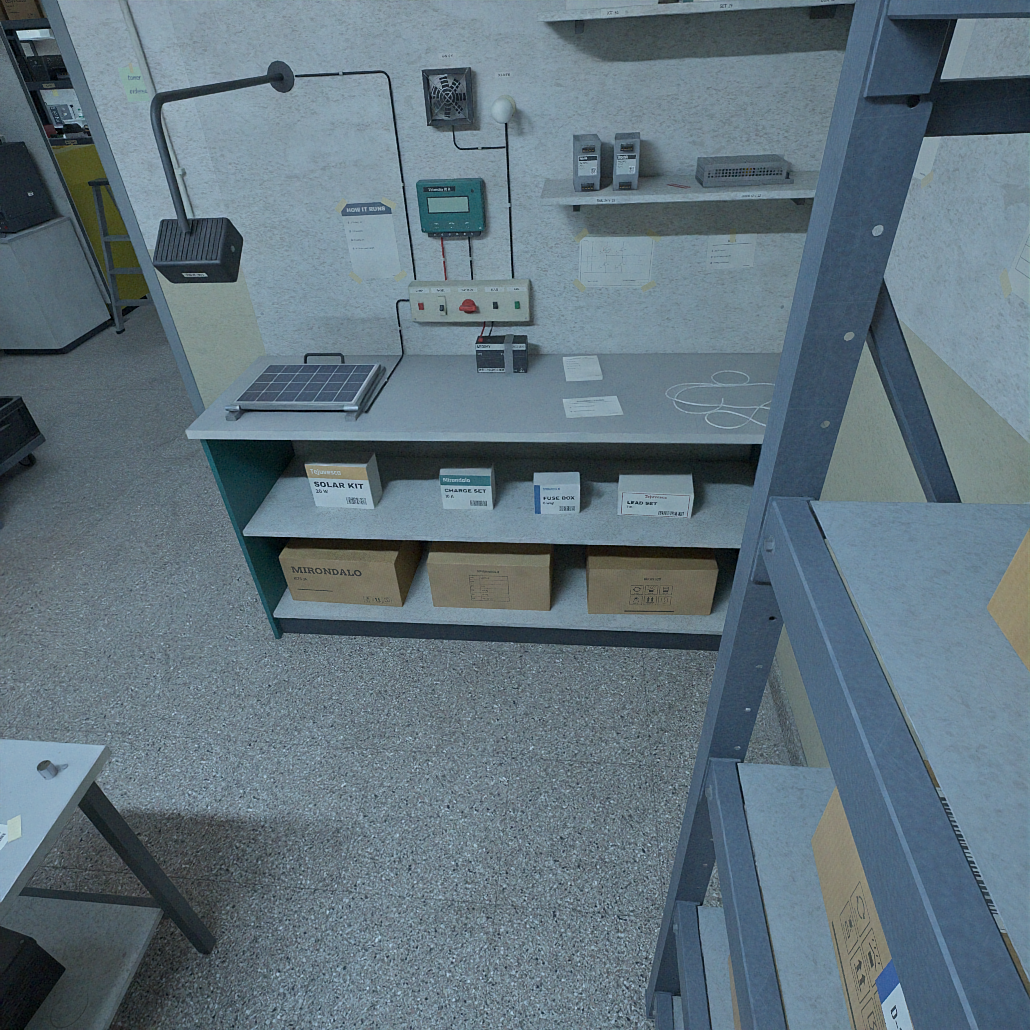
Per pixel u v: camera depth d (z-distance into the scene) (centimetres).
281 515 210.1
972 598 47.2
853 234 45.1
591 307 197.9
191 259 130.9
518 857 167.2
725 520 197.0
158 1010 144.4
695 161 172.1
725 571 232.0
